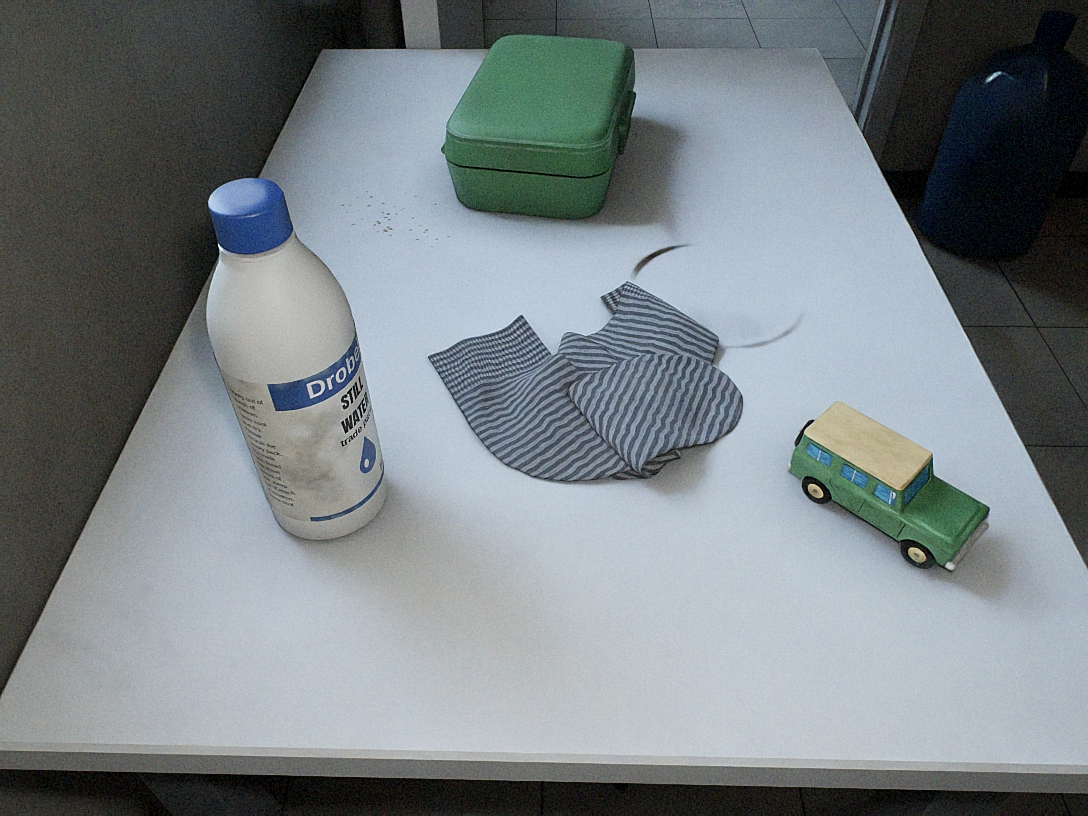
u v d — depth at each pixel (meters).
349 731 0.397
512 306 0.622
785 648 0.424
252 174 1.193
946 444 0.520
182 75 0.969
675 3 3.038
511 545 0.471
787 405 0.546
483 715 0.402
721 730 0.395
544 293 0.633
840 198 0.721
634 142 0.795
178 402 0.555
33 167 0.696
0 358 0.657
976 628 0.431
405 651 0.426
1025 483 0.497
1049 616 0.435
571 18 2.951
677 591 0.448
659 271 0.650
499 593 0.449
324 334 0.383
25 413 0.688
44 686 0.415
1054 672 0.413
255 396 0.392
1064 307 1.785
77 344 0.762
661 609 0.441
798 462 0.479
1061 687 0.408
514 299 0.628
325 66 0.925
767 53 0.934
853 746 0.389
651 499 0.492
